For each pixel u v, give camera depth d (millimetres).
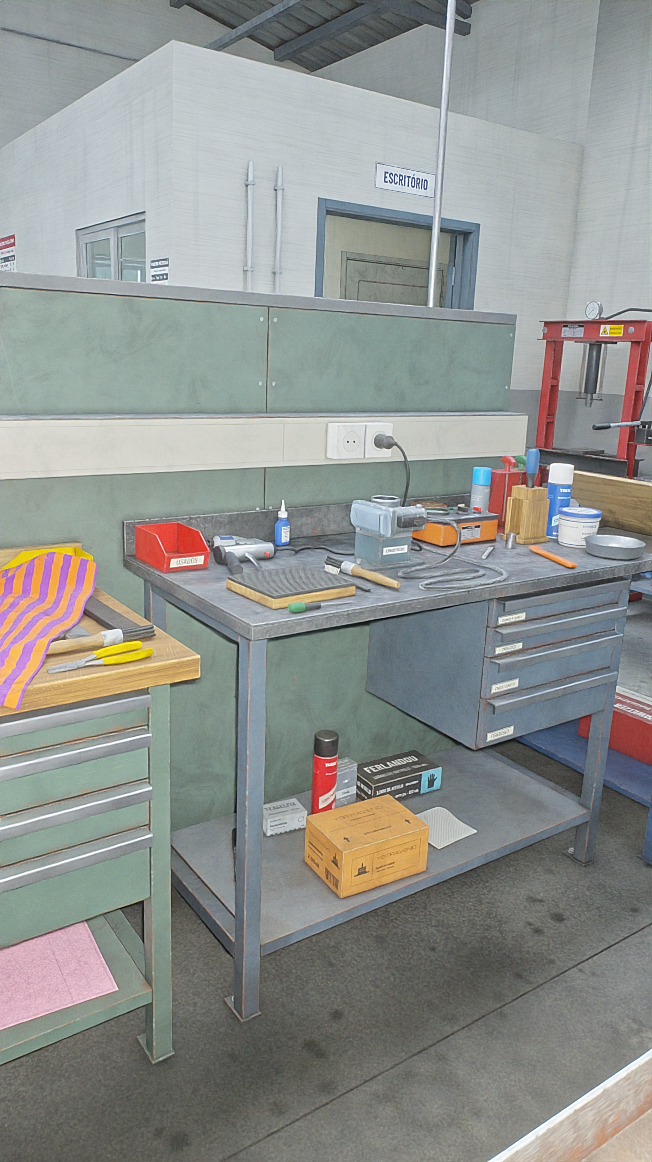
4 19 6006
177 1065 1679
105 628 1573
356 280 6536
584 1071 1704
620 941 2102
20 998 1598
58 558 1753
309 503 2238
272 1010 1829
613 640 2178
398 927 2112
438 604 1748
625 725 2679
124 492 1941
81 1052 1701
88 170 4626
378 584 1798
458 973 1962
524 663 1997
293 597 1613
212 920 1861
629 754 2681
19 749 1371
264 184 4071
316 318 2119
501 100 5669
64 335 1785
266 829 2168
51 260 5282
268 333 2055
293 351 2104
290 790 2434
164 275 4005
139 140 4063
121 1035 1747
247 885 1712
